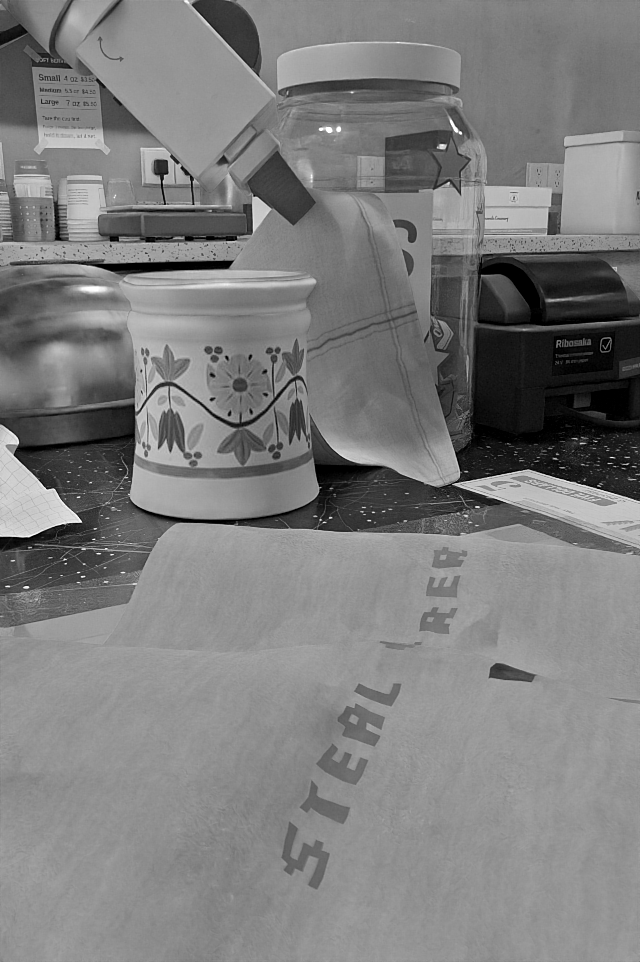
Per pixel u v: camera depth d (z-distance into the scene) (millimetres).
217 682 197
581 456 661
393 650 218
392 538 290
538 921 148
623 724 175
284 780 180
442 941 154
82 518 410
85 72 497
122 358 562
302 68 592
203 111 467
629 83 3374
